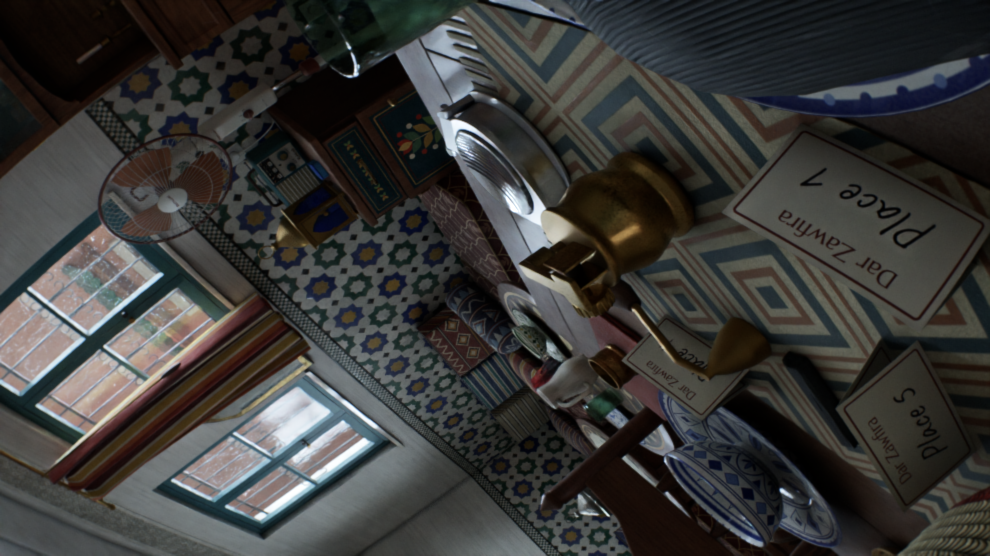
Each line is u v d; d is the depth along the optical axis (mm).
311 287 2820
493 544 4143
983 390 232
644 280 485
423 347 3468
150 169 1572
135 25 1628
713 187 314
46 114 1493
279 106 2172
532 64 364
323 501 3759
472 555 4130
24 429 2273
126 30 1647
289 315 2835
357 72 297
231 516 3444
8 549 2098
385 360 3358
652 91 292
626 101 318
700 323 458
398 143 2093
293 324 2880
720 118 266
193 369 2466
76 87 1719
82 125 1837
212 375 2513
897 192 197
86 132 1860
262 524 3643
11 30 1484
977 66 124
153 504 2960
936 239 183
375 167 2098
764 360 412
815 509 490
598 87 328
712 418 579
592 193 333
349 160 2026
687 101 276
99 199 1514
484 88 448
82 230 2090
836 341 318
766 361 410
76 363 2354
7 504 2317
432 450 4086
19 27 1496
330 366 3161
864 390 258
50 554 2334
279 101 2201
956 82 133
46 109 1501
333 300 2935
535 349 1971
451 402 3894
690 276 414
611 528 3975
